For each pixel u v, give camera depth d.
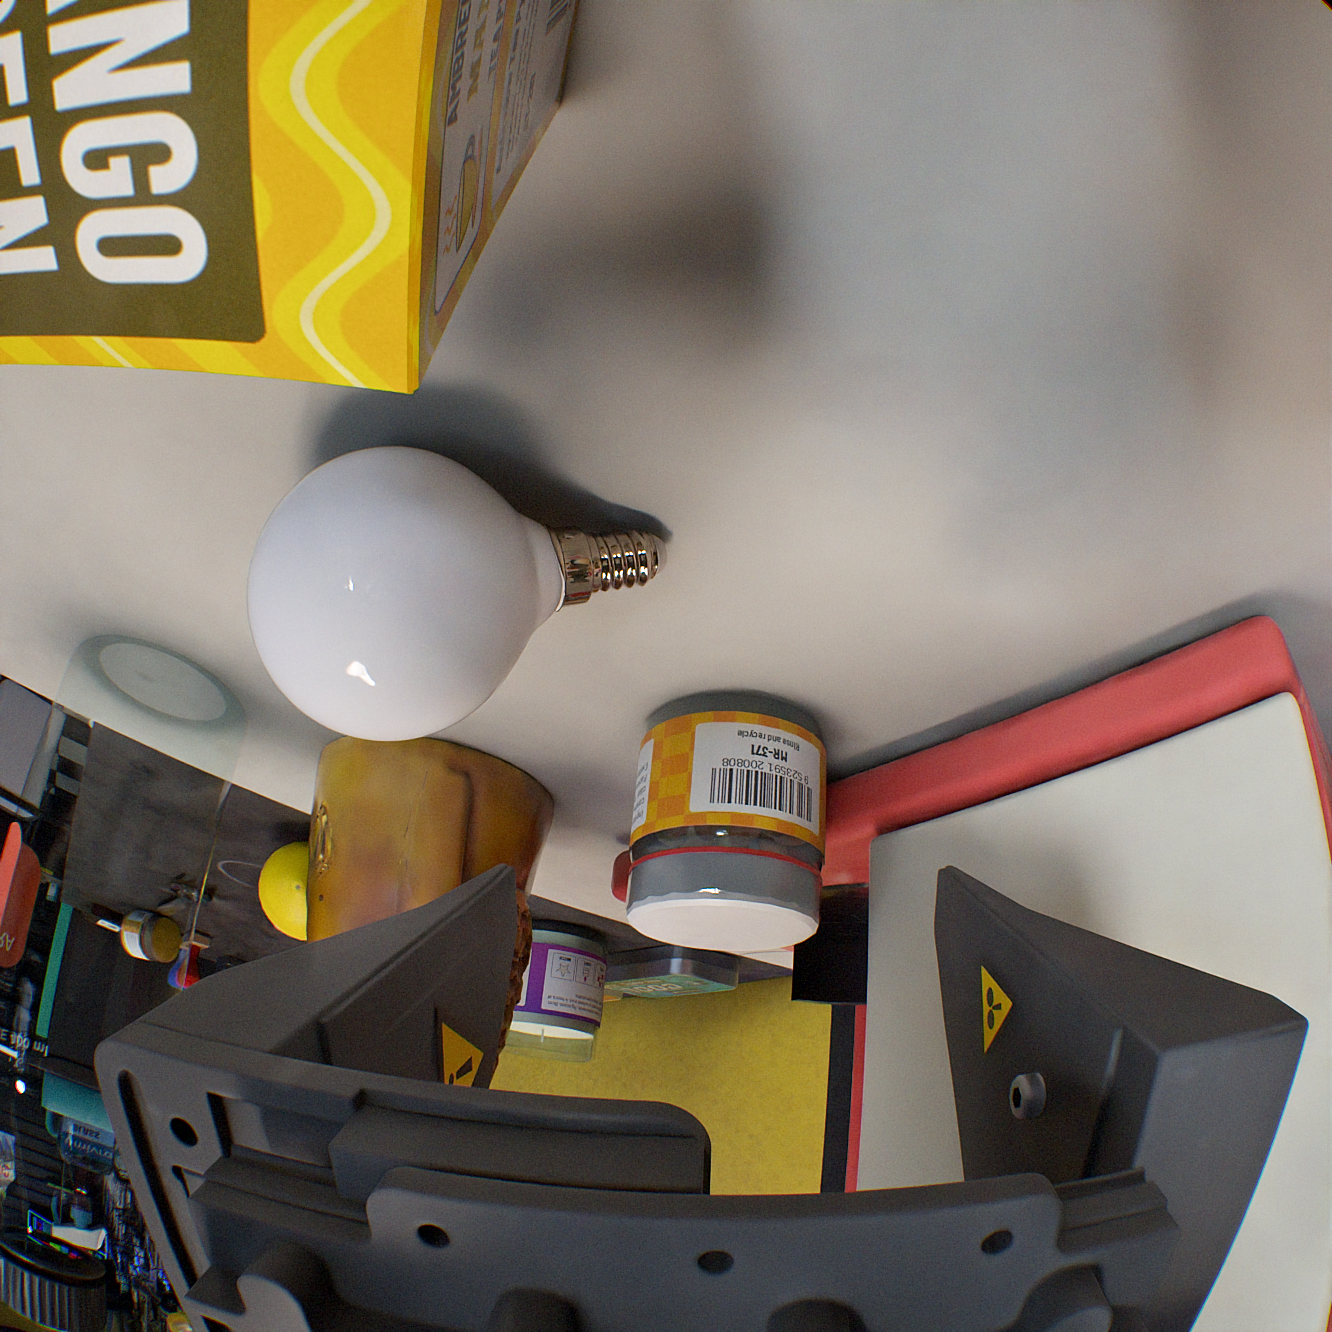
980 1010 0.111
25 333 0.054
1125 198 0.092
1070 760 0.189
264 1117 0.065
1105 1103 0.072
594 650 0.209
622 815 0.298
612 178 0.103
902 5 0.075
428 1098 0.063
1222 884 0.143
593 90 0.091
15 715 2.416
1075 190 0.094
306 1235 0.051
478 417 0.146
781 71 0.087
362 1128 0.059
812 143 0.096
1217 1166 0.063
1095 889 0.168
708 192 0.104
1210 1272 0.063
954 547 0.164
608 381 0.137
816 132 0.094
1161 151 0.084
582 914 0.495
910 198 0.101
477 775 0.260
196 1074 0.063
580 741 0.252
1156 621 0.176
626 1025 0.724
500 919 0.135
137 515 0.173
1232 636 0.162
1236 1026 0.065
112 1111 0.064
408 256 0.051
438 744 0.258
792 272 0.115
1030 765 0.196
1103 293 0.108
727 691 0.220
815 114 0.092
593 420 0.145
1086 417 0.130
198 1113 0.063
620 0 0.079
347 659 0.126
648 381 0.136
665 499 0.161
